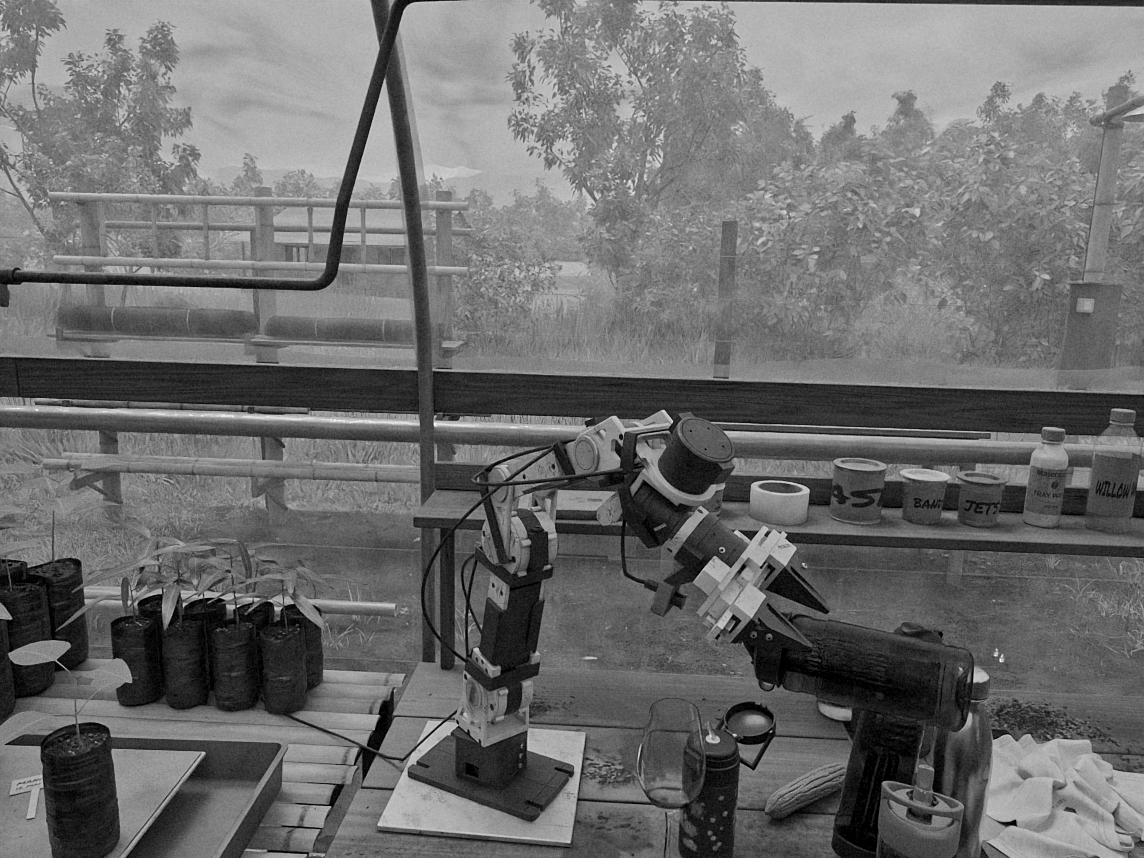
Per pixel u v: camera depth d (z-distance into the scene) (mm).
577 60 16596
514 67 18149
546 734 1287
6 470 1400
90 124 16920
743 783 1193
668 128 18689
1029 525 1363
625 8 19520
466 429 1596
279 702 1329
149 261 4490
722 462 769
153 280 1041
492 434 1593
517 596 1059
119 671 888
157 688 1371
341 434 1610
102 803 918
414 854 1031
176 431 1633
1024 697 1461
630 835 1077
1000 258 14340
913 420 1506
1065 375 4432
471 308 13124
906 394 1497
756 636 761
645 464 810
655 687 1461
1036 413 1492
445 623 1486
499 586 1053
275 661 1316
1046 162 14499
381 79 1022
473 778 1143
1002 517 1405
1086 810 1113
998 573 4351
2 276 1047
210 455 5808
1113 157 4237
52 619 1436
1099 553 1278
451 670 1502
